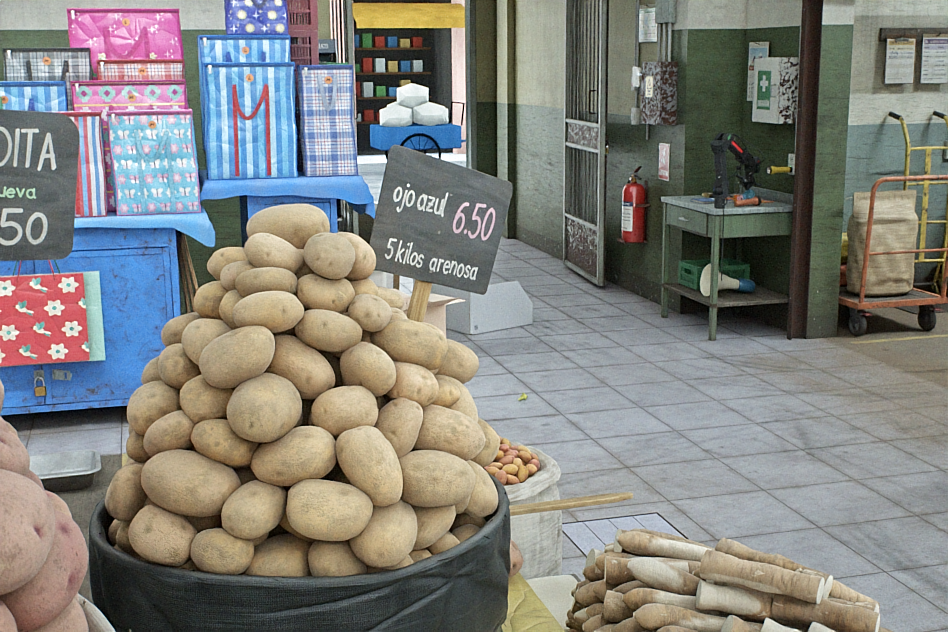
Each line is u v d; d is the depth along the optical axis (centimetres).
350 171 577.1
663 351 692.3
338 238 160.8
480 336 733.8
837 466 495.0
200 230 544.7
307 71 562.8
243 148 560.9
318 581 146.6
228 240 706.0
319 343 156.0
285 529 160.5
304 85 563.8
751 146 769.4
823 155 698.5
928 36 797.9
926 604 369.6
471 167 1169.7
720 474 486.7
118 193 536.2
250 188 562.5
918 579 387.3
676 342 714.1
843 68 691.1
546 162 1033.4
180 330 167.6
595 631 193.8
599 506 452.9
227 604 146.4
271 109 560.8
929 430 541.8
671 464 499.2
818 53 686.9
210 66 549.5
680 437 534.7
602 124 854.2
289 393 150.7
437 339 162.3
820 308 717.9
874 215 723.8
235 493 149.0
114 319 547.4
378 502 149.5
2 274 530.7
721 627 182.4
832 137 697.8
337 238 160.7
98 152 531.2
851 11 685.4
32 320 526.6
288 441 148.6
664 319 777.5
